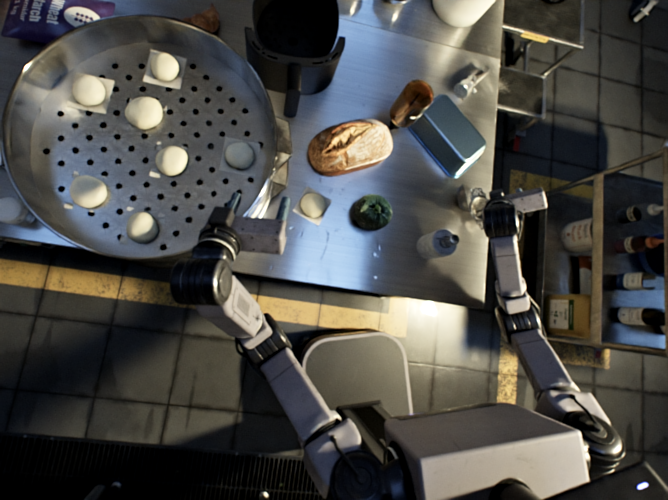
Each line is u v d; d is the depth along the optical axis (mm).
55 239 920
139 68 867
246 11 1093
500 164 2081
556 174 2133
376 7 1167
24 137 784
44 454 1530
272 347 778
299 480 1782
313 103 1086
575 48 1682
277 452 1676
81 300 1634
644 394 2023
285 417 1703
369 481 602
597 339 1464
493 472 591
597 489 433
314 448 645
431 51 1177
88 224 800
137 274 1687
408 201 1091
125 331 1645
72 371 1589
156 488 1578
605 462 659
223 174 863
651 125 2298
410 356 1840
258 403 1693
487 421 702
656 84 2352
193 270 530
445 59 1182
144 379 1630
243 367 1705
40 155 804
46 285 1620
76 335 1611
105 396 1596
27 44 977
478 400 1865
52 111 821
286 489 1672
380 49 1148
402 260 1061
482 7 1120
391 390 1542
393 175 1095
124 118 845
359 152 1001
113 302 1654
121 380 1615
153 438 1603
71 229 793
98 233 801
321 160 1007
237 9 1089
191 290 525
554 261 1857
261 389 1704
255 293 1761
